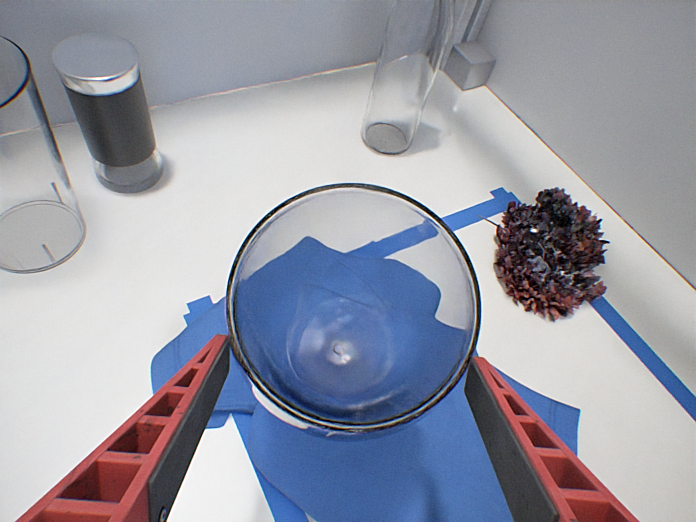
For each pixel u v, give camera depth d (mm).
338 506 257
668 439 340
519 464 114
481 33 541
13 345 307
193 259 364
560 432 327
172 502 109
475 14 520
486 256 411
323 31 483
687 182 403
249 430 280
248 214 397
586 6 428
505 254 402
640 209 446
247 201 405
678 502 315
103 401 296
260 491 281
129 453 101
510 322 376
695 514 312
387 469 263
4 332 311
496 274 401
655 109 406
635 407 350
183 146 430
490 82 553
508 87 533
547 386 349
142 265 354
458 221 429
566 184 481
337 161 449
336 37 497
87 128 335
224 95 479
